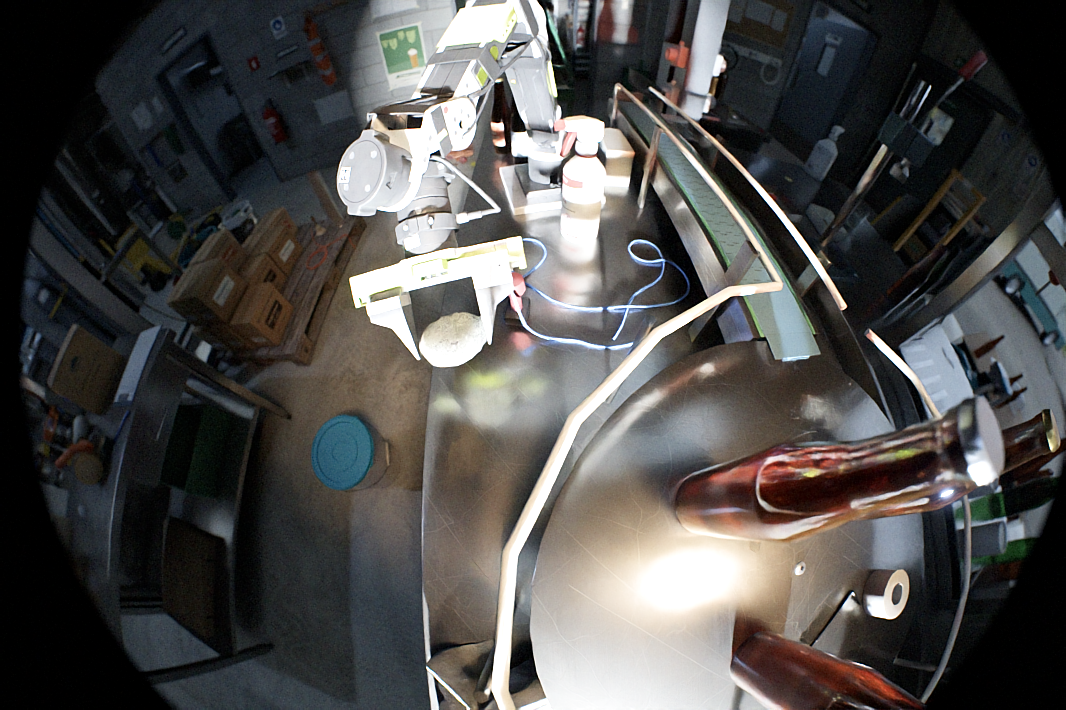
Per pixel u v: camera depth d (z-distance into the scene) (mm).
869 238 681
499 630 128
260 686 436
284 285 1484
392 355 1397
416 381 1329
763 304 336
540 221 606
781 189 767
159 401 486
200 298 858
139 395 407
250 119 1843
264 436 1133
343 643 686
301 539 903
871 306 513
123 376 427
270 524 911
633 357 224
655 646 160
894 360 223
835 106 2102
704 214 431
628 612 178
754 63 1854
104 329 1155
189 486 611
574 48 3714
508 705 99
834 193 826
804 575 174
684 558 200
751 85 2071
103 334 1090
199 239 1249
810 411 262
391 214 2018
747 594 175
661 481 237
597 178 447
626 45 1912
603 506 227
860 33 1237
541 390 417
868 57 1326
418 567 911
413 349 304
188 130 1572
